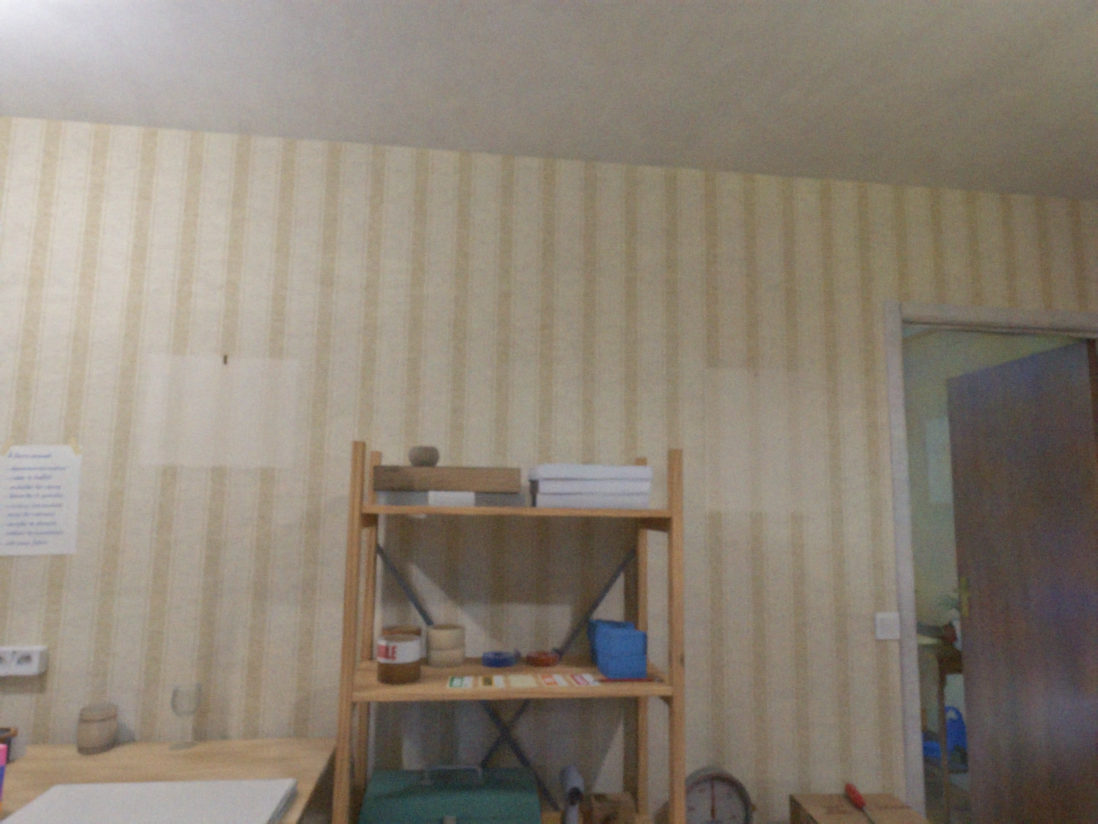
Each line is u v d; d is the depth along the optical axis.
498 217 2.203
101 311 2.016
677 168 2.302
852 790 1.932
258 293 2.080
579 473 1.754
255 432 2.029
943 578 3.818
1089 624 2.506
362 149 2.175
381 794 1.654
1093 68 1.754
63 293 2.009
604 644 1.795
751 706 2.114
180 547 1.965
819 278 2.319
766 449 2.221
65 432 1.964
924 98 1.892
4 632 1.883
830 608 2.184
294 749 1.830
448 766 1.731
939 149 2.159
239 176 2.115
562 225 2.227
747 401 2.233
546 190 2.235
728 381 2.233
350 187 2.155
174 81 1.866
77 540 1.934
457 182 2.201
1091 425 2.517
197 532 1.976
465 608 2.043
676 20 1.603
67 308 2.006
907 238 2.379
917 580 4.034
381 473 1.718
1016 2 1.530
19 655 1.845
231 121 2.059
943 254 2.389
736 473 2.199
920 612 3.999
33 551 1.915
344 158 2.164
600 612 2.091
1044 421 2.740
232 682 1.939
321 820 1.925
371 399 2.083
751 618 2.148
